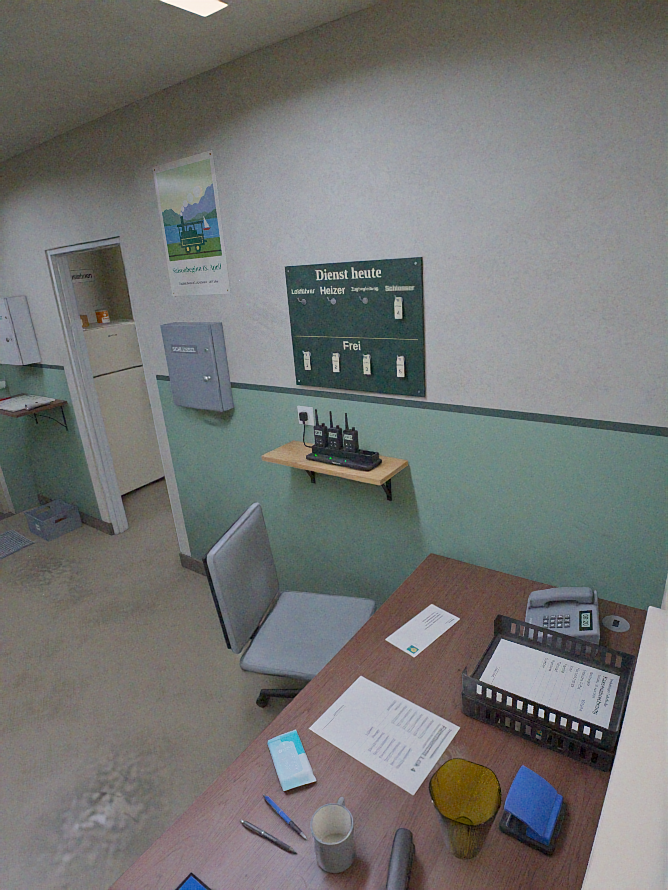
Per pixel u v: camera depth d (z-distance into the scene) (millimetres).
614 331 1512
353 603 2142
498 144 1524
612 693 1178
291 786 1088
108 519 3801
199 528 3122
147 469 4602
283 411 2401
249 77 1933
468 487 1970
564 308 1572
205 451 2840
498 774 1086
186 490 3071
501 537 1956
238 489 2780
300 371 2244
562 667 1269
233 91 1995
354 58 1682
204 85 2064
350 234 1910
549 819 947
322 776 1115
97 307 4640
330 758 1157
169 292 2594
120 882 921
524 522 1881
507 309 1673
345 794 1071
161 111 2241
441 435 1965
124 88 2136
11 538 3872
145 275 2660
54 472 4095
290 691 2177
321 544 2544
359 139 1768
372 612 2103
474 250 1671
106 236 2747
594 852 634
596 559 1767
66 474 3974
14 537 3881
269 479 2609
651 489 1591
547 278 1572
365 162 1784
